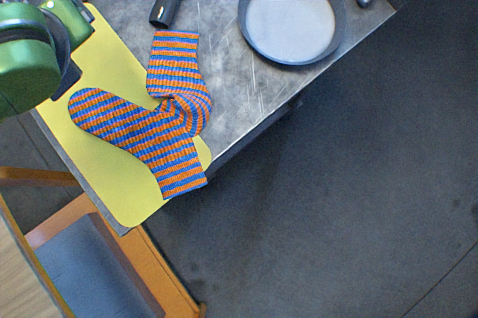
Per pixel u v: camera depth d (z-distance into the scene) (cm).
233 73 59.4
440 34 151.3
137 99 59.2
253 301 145.2
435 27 151.5
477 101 149.2
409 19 151.8
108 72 59.6
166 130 57.9
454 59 150.5
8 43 19.4
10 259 57.8
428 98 149.5
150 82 58.9
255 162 148.6
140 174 58.5
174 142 57.9
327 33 59.4
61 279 121.5
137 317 120.5
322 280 145.4
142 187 58.4
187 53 59.2
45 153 149.7
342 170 148.0
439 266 145.0
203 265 146.3
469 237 145.6
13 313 57.2
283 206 147.4
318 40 59.4
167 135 57.9
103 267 121.7
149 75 59.0
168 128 57.9
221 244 146.7
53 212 148.1
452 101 149.3
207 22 60.0
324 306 144.7
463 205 146.5
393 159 148.1
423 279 144.8
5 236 58.0
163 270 131.5
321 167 148.2
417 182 147.4
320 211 147.1
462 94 149.5
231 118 59.0
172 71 59.1
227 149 58.8
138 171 58.5
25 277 57.6
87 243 122.3
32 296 57.4
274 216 147.2
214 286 145.7
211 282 145.8
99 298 121.0
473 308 143.4
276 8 59.8
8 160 149.7
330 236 146.5
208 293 145.5
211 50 59.7
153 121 58.1
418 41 151.1
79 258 122.0
